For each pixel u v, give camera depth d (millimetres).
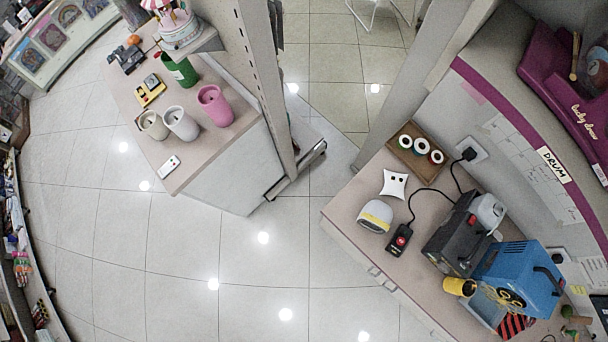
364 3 2227
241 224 1556
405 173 721
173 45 516
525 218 598
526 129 207
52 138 1809
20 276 1099
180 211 1582
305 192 1619
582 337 461
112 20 2221
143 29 968
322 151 1649
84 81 2025
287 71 1930
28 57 1494
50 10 1419
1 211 1337
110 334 1260
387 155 740
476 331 555
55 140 1799
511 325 530
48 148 1772
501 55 228
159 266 1458
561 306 536
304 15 2158
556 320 521
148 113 706
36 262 1387
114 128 1807
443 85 570
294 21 2130
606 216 160
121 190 1630
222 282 1436
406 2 2256
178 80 780
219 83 834
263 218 1568
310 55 1983
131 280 1415
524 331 530
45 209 1563
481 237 491
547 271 370
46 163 1717
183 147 757
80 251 1461
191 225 1552
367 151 1291
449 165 727
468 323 567
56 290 1325
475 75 223
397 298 1175
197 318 1353
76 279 1381
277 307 1389
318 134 1562
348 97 1844
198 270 1458
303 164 1538
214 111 675
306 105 1824
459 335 557
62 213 1558
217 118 714
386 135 1030
